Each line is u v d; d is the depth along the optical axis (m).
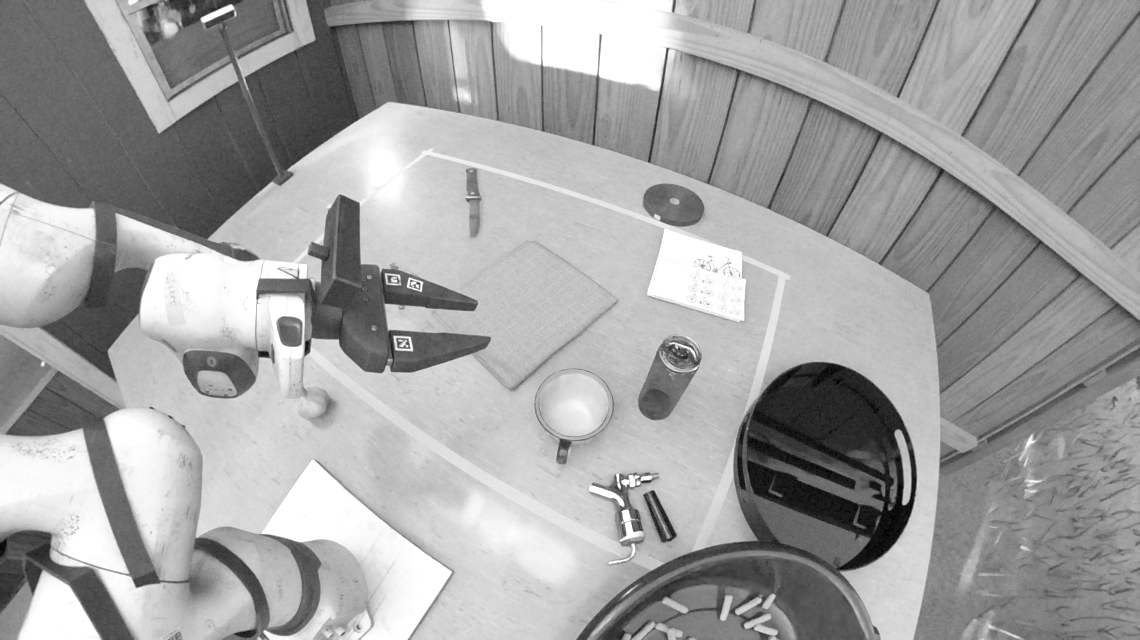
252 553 0.253
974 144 0.542
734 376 0.647
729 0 0.666
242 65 0.970
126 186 0.763
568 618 0.426
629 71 0.940
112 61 0.536
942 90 0.521
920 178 0.692
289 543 0.332
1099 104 0.289
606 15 0.807
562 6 0.834
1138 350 0.439
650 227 0.854
